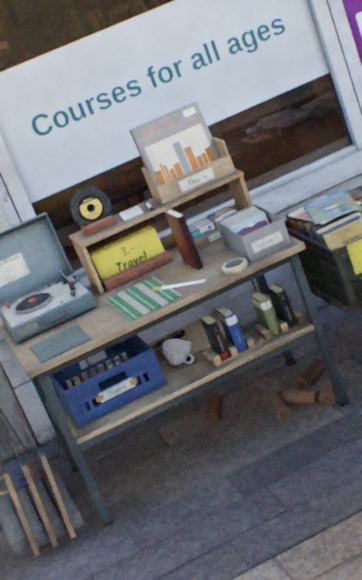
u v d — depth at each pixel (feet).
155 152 15.918
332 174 18.427
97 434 14.631
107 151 17.870
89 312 15.183
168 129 15.943
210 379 14.950
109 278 15.767
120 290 15.542
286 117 22.734
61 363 14.128
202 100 18.158
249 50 18.199
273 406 16.057
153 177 15.559
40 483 16.212
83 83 17.482
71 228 20.852
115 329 14.305
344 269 15.114
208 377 14.934
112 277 15.773
